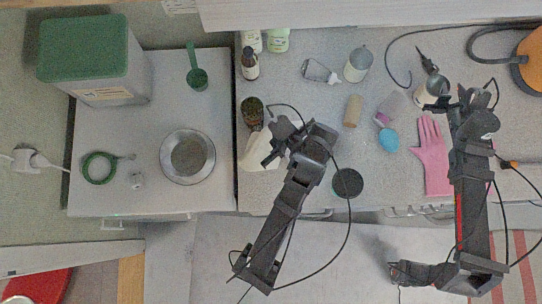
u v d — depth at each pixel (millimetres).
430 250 1129
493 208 1945
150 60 1260
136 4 1065
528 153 1103
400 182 1092
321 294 1107
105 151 1188
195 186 1154
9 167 972
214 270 1131
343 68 1182
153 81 1242
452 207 1951
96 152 1167
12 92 996
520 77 1111
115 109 1221
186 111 1214
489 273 693
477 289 723
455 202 786
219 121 1203
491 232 1906
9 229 962
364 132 1131
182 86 1235
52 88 1184
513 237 1899
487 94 792
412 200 1079
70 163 1271
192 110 1214
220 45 1317
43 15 1099
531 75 1072
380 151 1116
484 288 714
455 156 803
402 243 1136
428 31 1205
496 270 684
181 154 1172
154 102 1224
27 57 1066
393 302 1097
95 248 1396
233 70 1349
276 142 858
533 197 1073
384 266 1121
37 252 1052
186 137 1171
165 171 1110
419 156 1094
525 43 1090
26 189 1036
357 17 572
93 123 1212
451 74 1168
